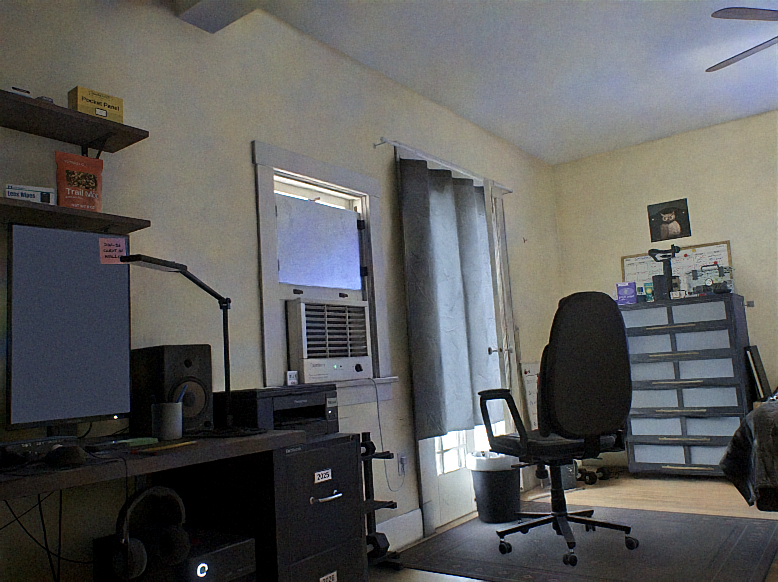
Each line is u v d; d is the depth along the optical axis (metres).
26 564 1.847
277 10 2.912
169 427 1.772
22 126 1.951
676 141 4.974
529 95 4.040
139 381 1.959
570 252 5.429
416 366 3.429
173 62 2.490
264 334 2.662
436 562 2.921
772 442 2.686
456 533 3.395
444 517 3.585
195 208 2.485
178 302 2.369
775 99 4.379
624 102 4.255
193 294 2.427
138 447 1.633
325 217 3.137
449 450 3.719
